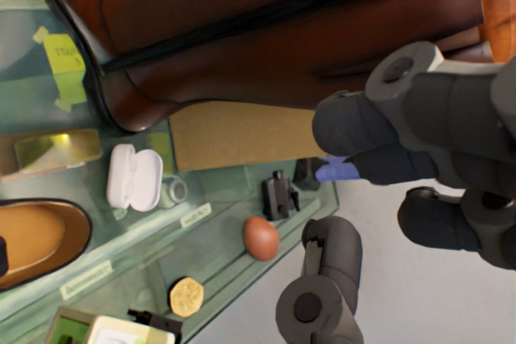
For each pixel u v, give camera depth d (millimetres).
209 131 556
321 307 103
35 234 444
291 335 102
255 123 501
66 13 487
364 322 1072
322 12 277
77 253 420
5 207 425
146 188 551
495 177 88
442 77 75
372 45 265
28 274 414
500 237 102
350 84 290
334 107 96
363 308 1061
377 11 255
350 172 755
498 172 87
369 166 112
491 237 103
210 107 547
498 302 855
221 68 361
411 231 116
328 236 118
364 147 95
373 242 987
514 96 61
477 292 873
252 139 509
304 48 295
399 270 966
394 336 1028
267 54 318
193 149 583
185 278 579
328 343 97
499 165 87
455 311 914
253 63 332
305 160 820
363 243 1005
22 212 436
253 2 312
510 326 855
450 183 104
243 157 521
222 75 366
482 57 240
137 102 465
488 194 106
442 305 928
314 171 806
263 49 319
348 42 273
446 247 114
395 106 83
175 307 570
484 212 104
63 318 468
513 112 60
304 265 124
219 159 550
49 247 453
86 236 429
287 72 315
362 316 1070
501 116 63
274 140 486
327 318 101
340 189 1001
